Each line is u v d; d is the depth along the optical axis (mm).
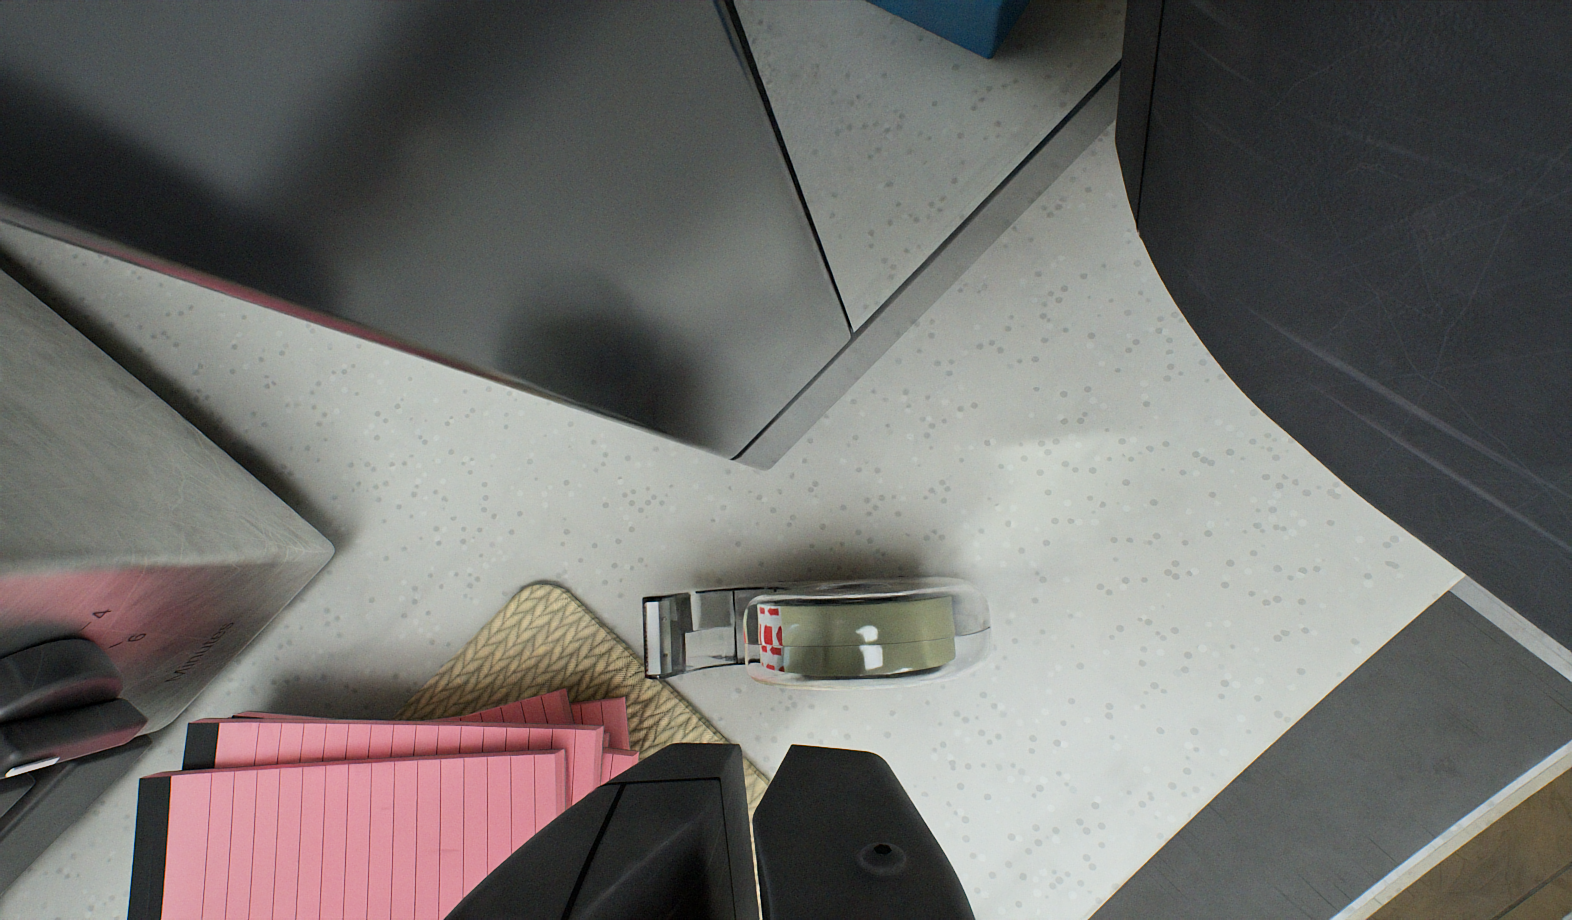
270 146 57
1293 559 257
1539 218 60
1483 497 74
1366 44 66
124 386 290
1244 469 261
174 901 254
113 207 54
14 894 314
